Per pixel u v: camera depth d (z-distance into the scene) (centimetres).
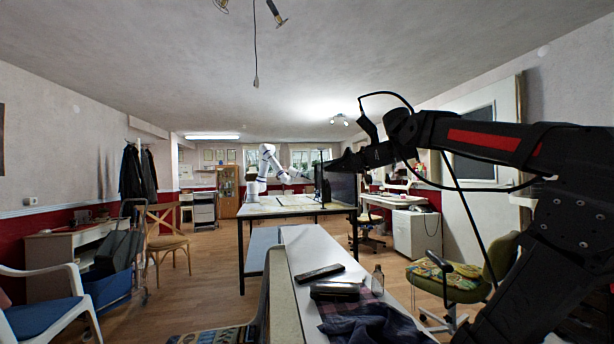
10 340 103.2
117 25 141.9
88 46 162.9
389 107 341.5
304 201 305.5
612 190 18.3
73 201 237.2
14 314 126.3
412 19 145.3
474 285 129.8
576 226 20.4
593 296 130.2
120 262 190.0
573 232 20.6
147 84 231.0
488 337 30.0
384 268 268.7
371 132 50.6
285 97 282.8
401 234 298.3
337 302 66.4
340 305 65.8
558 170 22.6
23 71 192.4
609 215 18.5
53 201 215.3
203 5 127.8
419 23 149.5
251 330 105.1
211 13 134.2
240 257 217.6
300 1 127.2
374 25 150.0
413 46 176.8
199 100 283.5
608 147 18.4
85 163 254.3
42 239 188.6
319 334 54.3
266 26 147.5
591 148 19.3
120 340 162.0
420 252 279.8
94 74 205.7
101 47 164.6
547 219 22.4
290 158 693.5
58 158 221.9
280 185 667.9
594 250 19.3
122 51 170.6
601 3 136.5
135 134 480.3
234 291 226.2
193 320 182.1
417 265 159.5
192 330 170.2
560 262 22.4
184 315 189.2
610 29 145.8
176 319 184.1
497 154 28.2
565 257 22.1
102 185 279.1
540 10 140.8
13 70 184.8
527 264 25.5
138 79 218.8
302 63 198.0
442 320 156.6
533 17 147.2
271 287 73.9
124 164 280.2
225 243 391.7
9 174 179.5
